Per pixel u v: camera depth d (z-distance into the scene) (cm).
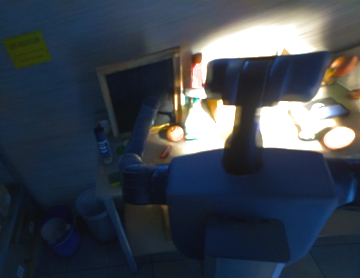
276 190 51.2
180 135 134.3
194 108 123.1
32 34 132.5
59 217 209.1
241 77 42.9
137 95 135.4
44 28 130.8
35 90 153.5
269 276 51.0
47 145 182.0
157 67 125.5
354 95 127.6
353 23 134.4
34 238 225.8
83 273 205.4
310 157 54.2
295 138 121.9
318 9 128.9
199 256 71.8
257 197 51.5
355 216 164.2
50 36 133.3
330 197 48.1
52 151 185.9
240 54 137.6
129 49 137.5
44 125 170.4
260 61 42.8
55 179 206.4
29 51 138.1
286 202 50.2
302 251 60.4
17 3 123.9
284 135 124.6
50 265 217.1
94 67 144.0
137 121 111.3
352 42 139.7
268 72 41.3
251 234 50.6
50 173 201.6
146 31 131.7
